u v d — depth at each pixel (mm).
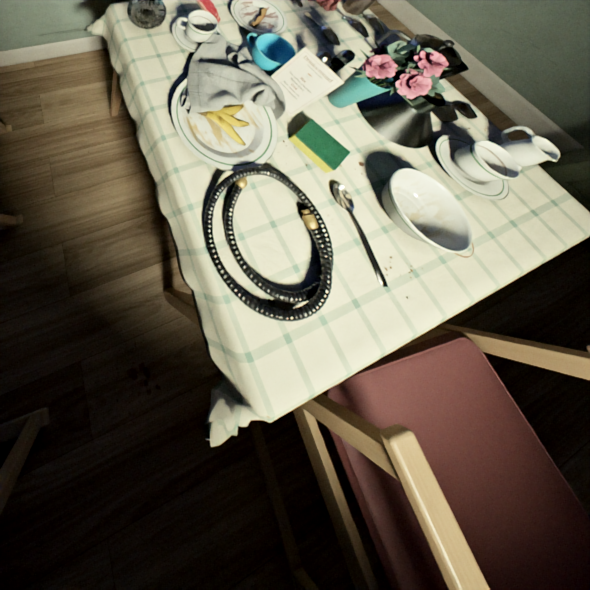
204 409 895
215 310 492
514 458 582
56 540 739
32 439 764
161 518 773
